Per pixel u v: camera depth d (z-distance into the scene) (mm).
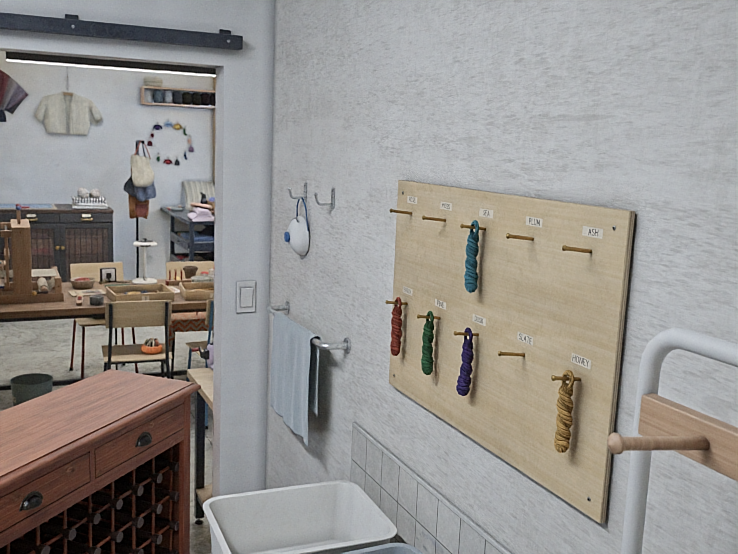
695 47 1132
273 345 2655
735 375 1088
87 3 2575
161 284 5354
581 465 1359
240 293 2944
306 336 2373
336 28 2320
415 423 1949
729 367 1096
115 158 8523
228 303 2941
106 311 4664
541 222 1437
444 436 1820
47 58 4901
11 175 8136
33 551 2338
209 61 2765
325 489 2119
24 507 2193
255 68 2835
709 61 1111
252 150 2880
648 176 1221
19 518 2189
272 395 2684
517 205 1503
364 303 2202
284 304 2817
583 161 1356
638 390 969
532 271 1467
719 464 850
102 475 2510
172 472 2990
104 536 2683
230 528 2028
